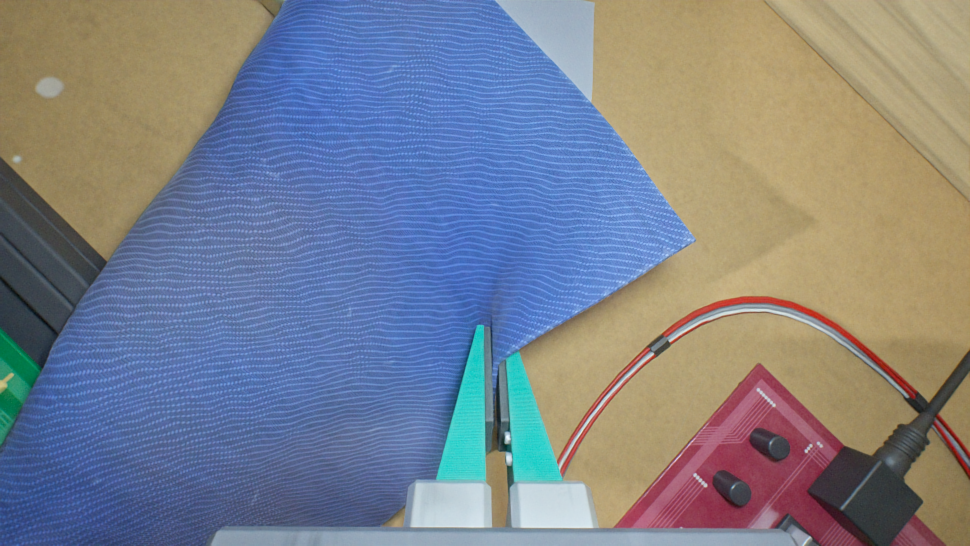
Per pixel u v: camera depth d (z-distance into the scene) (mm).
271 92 128
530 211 134
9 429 119
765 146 186
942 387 170
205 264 121
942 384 184
